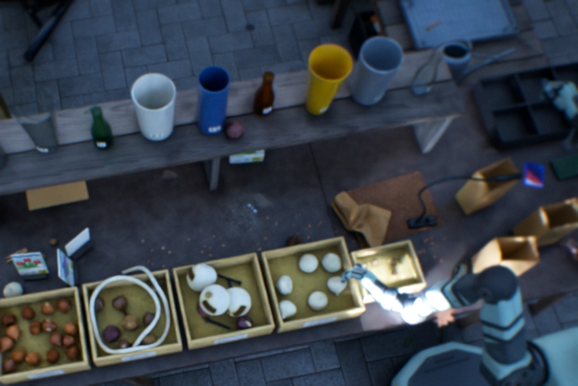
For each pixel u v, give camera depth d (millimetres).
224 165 2015
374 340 2634
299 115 1796
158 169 2008
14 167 1736
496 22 2482
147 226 1950
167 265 1913
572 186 2009
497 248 1776
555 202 1992
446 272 1918
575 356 1526
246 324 1773
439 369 2352
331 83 1619
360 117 1797
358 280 1859
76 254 1900
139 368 1819
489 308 1435
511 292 1385
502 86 2111
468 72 2349
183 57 3037
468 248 1942
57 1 3031
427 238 1950
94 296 1787
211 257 1922
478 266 1890
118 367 1819
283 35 3082
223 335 1763
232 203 1976
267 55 3046
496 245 1781
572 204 1835
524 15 2497
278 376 2586
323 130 1783
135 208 1967
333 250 1898
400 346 2629
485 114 2055
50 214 1958
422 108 1808
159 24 3097
